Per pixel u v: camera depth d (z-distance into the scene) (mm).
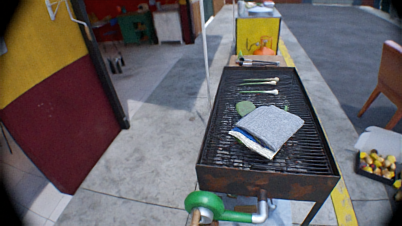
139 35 5069
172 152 1839
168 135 2043
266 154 676
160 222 1298
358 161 1476
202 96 2644
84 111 1629
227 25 6176
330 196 1332
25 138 1106
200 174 682
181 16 4628
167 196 1464
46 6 1164
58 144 1372
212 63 3593
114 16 5040
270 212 1089
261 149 697
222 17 7464
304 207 1290
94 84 1732
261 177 625
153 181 1587
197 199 562
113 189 1542
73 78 1489
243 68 1302
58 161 1371
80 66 1551
